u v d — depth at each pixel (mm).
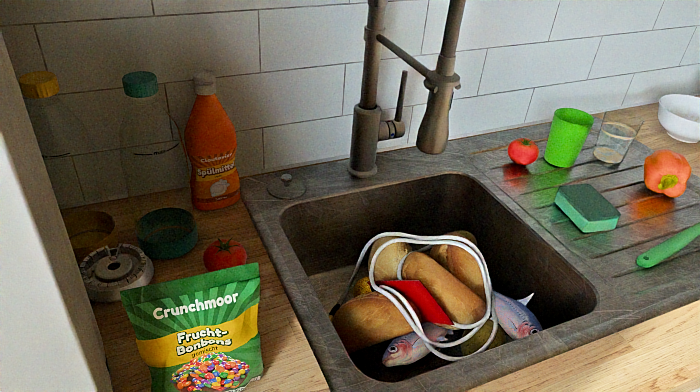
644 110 1279
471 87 1049
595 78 1185
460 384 616
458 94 1045
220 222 833
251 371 578
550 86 1140
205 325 518
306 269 973
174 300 500
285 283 729
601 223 867
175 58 779
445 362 850
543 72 1107
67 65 725
